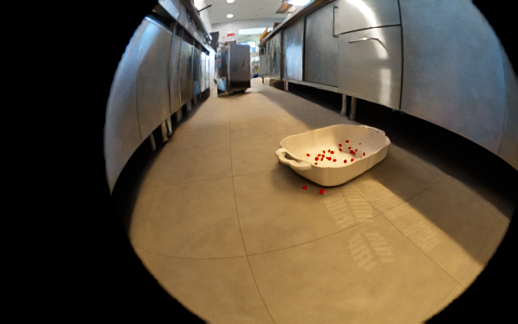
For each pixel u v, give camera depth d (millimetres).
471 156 651
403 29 548
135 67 257
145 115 401
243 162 618
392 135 891
